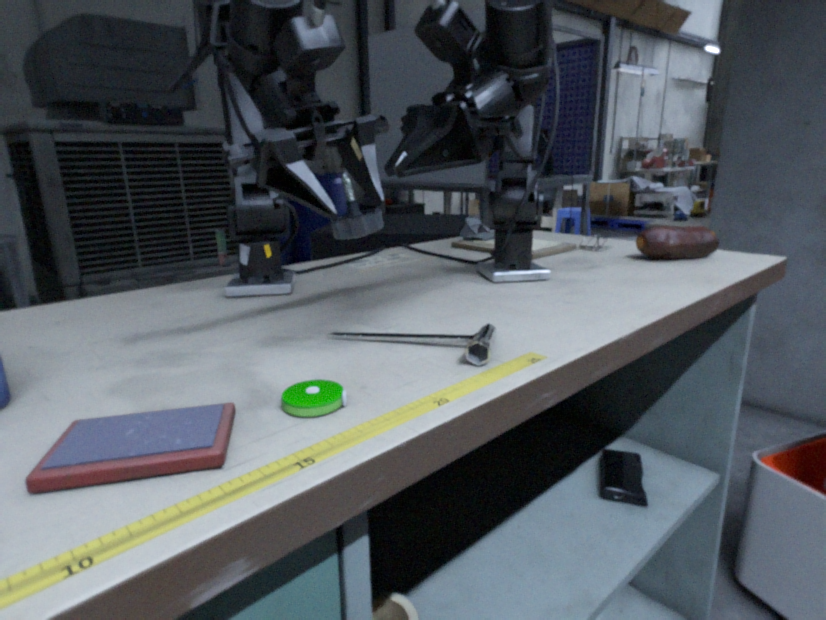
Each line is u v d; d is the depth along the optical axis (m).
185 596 0.286
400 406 0.431
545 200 8.022
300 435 0.389
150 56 3.243
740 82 2.196
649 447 1.195
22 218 3.549
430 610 0.781
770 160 2.172
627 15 9.279
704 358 1.075
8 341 0.600
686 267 0.916
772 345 2.293
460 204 7.632
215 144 3.435
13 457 0.370
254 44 0.484
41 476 0.324
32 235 3.553
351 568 0.409
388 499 1.027
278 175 0.502
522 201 0.786
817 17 1.991
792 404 2.284
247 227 0.744
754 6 2.118
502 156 0.805
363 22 5.930
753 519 1.326
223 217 3.520
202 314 0.689
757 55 2.139
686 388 1.113
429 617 0.769
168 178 3.284
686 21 11.201
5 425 0.413
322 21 0.436
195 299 0.761
